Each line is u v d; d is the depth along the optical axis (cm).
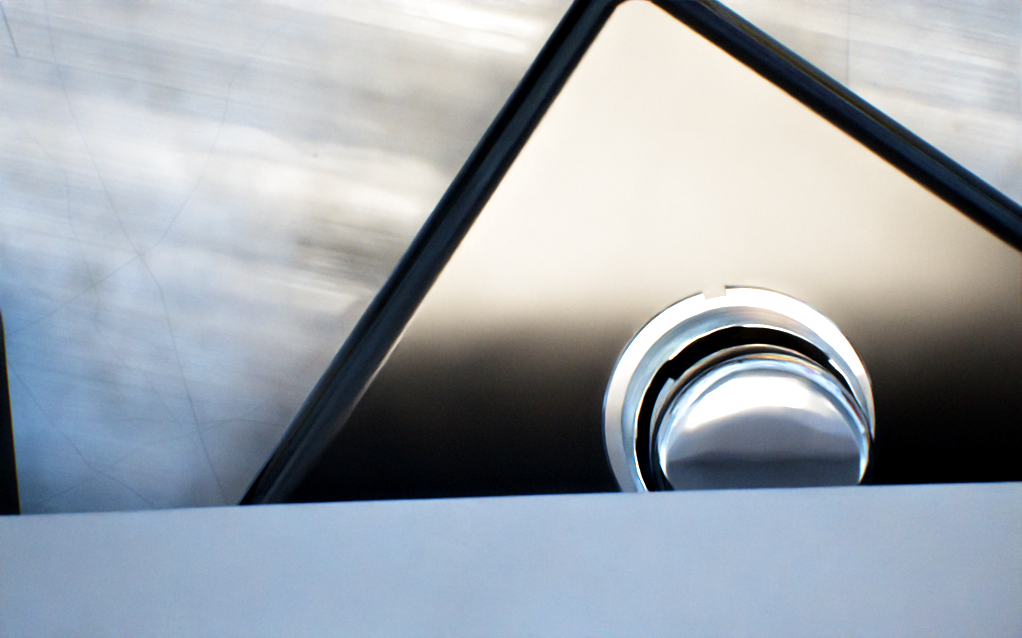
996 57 18.9
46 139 19.0
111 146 19.0
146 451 19.1
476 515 9.9
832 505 9.9
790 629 8.9
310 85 18.9
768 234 15.3
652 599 9.2
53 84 19.0
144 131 19.0
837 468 13.5
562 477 15.4
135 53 18.9
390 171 19.0
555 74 15.3
